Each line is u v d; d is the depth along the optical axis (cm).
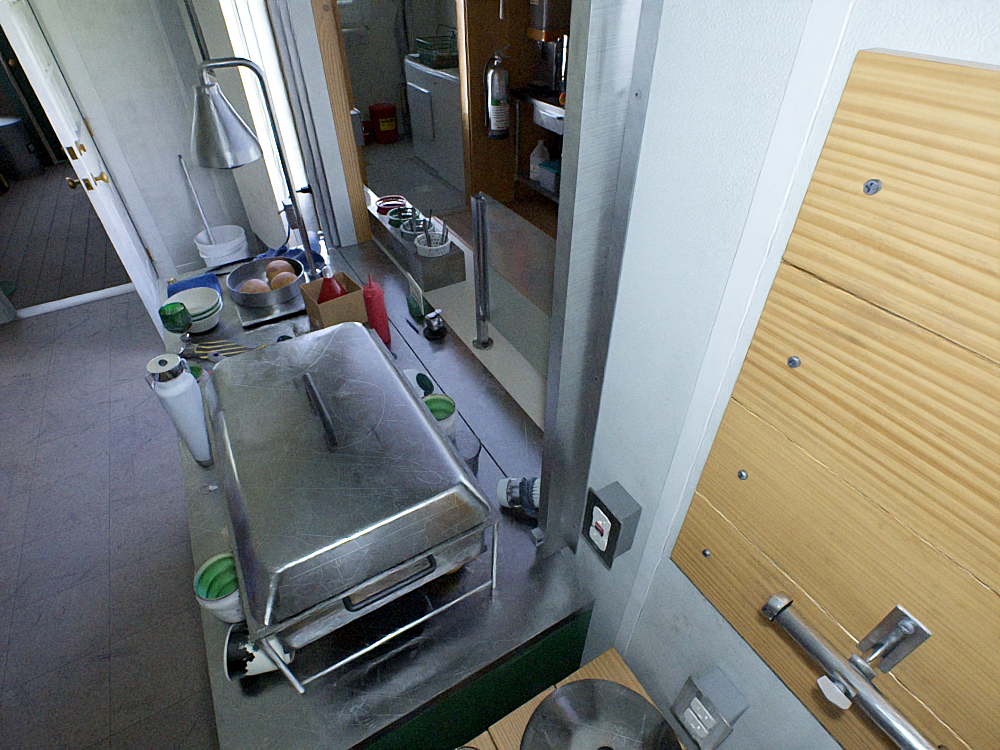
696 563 60.4
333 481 73.8
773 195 39.0
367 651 80.9
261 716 76.2
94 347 301.7
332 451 78.2
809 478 42.6
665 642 77.2
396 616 84.6
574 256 56.3
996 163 26.1
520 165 448.2
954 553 34.3
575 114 47.6
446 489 72.6
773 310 40.4
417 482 73.5
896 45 29.7
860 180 32.0
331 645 84.0
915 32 28.8
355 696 78.2
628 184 52.2
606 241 57.4
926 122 28.1
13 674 165.5
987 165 26.5
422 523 71.1
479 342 145.0
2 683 163.4
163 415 257.4
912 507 35.8
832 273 35.4
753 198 40.5
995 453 30.4
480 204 117.5
